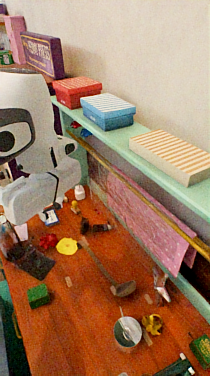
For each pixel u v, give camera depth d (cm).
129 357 66.6
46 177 49.6
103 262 91.6
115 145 62.6
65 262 92.0
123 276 86.6
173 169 48.7
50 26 129.1
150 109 79.3
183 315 75.2
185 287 78.0
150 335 70.9
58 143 46.4
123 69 85.0
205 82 58.1
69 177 55.3
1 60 209.5
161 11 62.5
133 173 103.1
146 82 76.7
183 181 47.4
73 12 102.6
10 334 140.3
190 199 44.3
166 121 74.5
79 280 85.8
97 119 71.2
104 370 64.3
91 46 98.9
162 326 72.8
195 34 56.2
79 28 102.6
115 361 65.9
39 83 37.4
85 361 66.1
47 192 50.8
